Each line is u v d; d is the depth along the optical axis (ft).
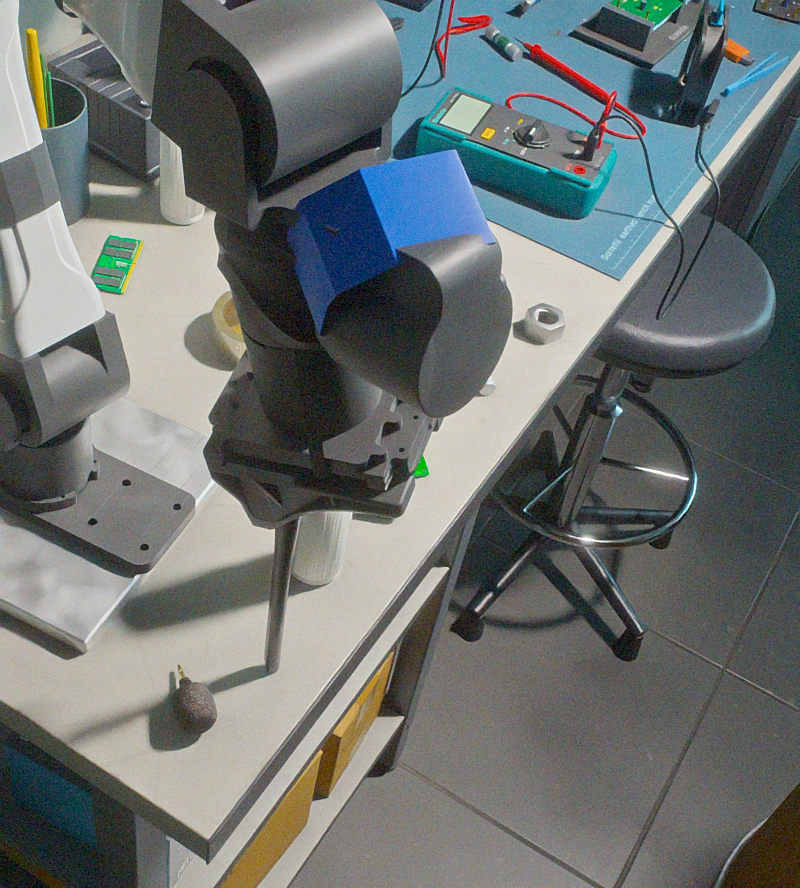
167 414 2.880
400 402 1.802
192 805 2.237
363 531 2.714
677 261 5.018
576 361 3.178
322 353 1.625
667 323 4.771
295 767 3.761
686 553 6.705
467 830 5.467
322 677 2.451
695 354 4.739
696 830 5.600
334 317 1.461
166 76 1.419
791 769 5.873
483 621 6.074
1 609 2.457
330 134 1.405
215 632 2.492
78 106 3.196
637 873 5.426
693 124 3.984
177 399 2.916
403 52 4.100
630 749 5.842
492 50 4.178
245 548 2.644
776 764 5.882
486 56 4.147
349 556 2.663
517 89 4.028
